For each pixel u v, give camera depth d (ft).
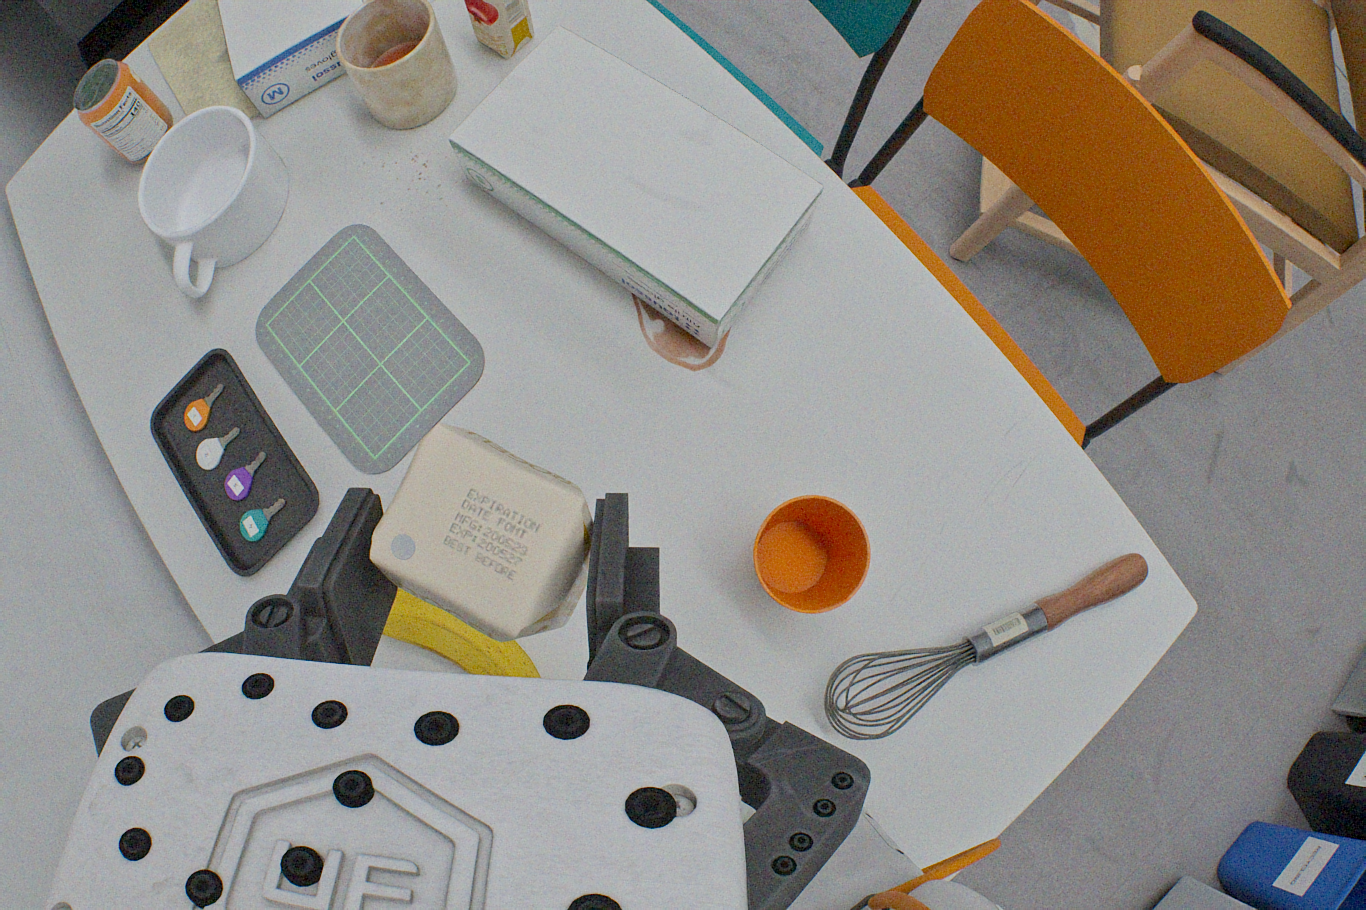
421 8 1.811
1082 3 4.257
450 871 0.277
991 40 2.177
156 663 1.559
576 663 1.832
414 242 1.979
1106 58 2.931
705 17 4.850
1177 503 4.474
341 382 1.901
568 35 1.846
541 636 1.838
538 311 1.963
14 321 1.772
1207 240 2.049
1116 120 2.068
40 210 1.948
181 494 1.838
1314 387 4.678
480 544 0.547
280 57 1.819
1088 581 1.840
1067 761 1.840
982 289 4.623
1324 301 3.279
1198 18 2.138
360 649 0.538
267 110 1.982
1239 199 2.940
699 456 1.925
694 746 0.349
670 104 1.823
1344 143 2.232
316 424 1.890
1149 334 2.438
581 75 1.827
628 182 1.784
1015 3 2.007
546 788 0.319
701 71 2.099
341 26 1.746
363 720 0.340
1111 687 1.877
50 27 3.744
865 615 1.882
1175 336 2.343
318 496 1.818
